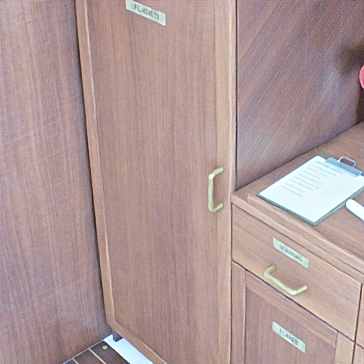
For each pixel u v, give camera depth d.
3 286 2.253
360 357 1.661
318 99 1.896
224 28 1.631
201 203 1.924
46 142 2.168
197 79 1.768
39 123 2.130
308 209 1.741
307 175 1.849
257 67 1.712
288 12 1.713
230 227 1.860
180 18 1.738
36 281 2.329
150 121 1.968
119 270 2.369
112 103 2.073
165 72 1.850
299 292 1.707
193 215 1.968
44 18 2.017
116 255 2.350
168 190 2.014
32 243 2.266
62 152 2.217
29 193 2.194
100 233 2.365
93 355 2.556
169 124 1.910
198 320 2.124
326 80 1.890
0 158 2.088
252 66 1.701
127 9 1.877
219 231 1.896
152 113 1.949
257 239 1.794
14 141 2.098
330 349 1.740
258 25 1.666
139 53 1.902
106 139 2.160
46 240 2.297
